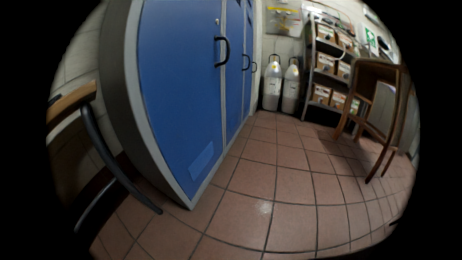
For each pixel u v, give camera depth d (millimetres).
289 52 920
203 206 322
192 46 162
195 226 251
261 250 184
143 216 227
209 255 168
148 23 58
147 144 132
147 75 104
